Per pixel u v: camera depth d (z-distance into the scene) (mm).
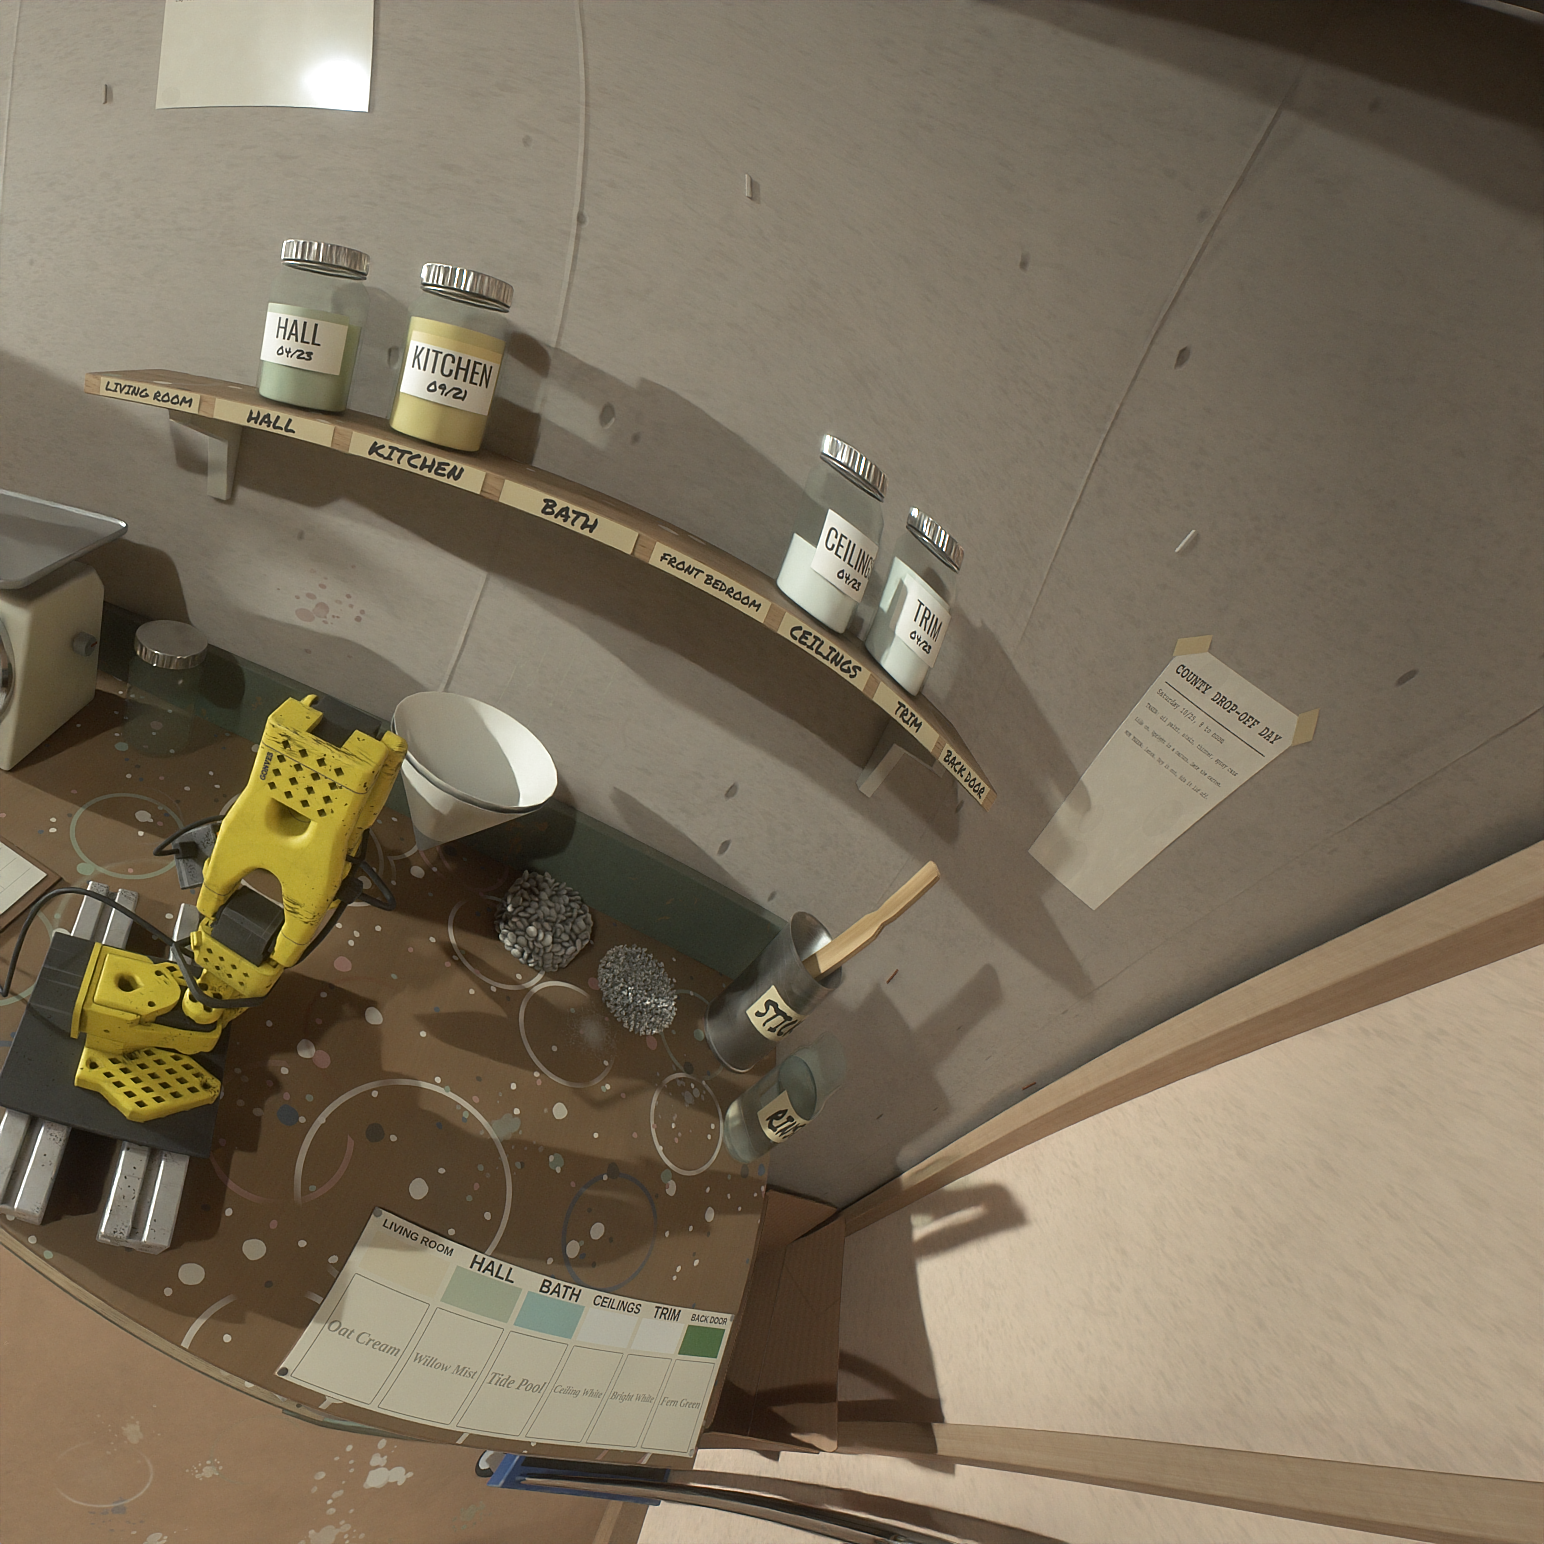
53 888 534
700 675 404
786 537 307
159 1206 294
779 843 382
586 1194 293
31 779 645
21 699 611
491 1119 362
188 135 461
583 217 309
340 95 365
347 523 566
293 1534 310
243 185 462
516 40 240
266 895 542
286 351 427
